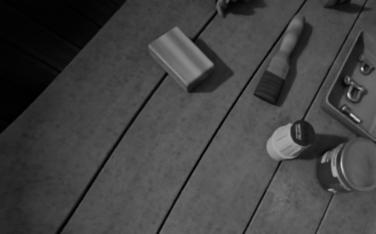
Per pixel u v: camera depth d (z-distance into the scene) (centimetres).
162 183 35.3
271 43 43.6
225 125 39.5
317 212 44.7
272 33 43.9
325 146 46.3
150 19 35.7
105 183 32.3
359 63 50.8
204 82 38.6
